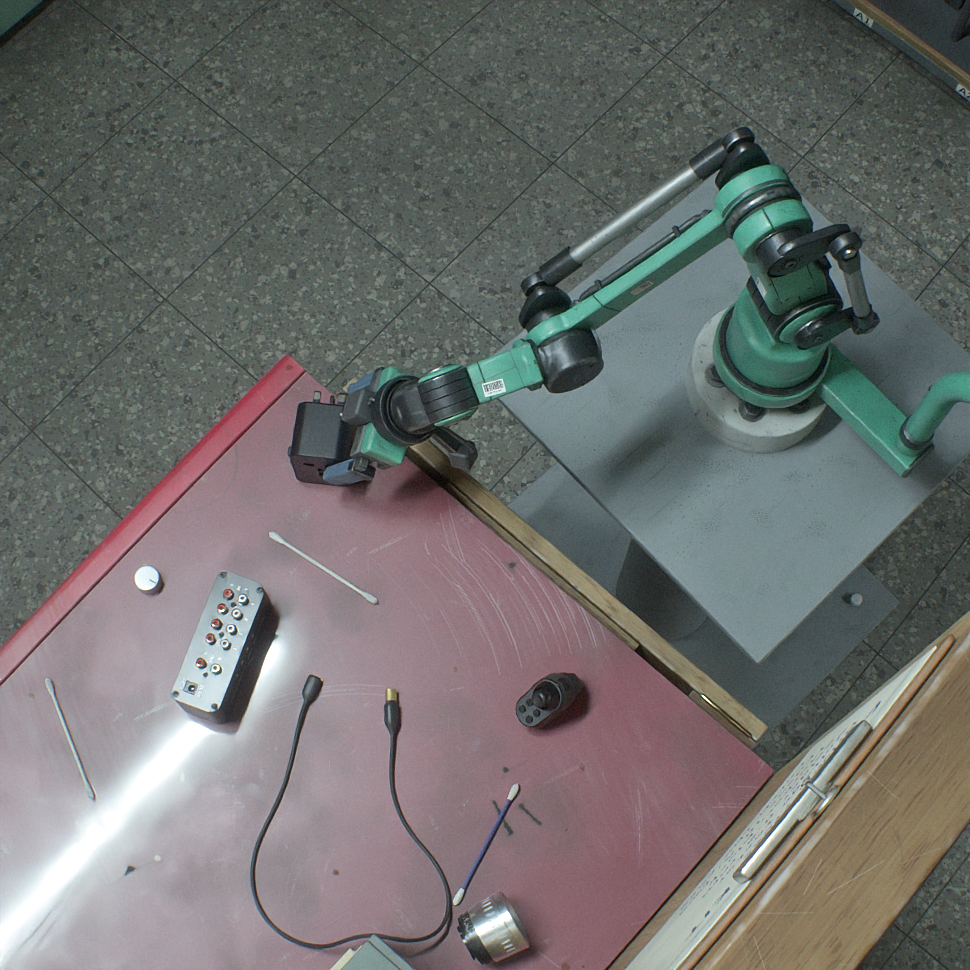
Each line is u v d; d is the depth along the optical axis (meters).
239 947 1.263
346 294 2.415
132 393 2.351
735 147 1.119
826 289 1.289
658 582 1.979
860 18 2.595
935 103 2.571
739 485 1.488
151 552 1.382
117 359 2.370
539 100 2.547
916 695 0.665
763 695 2.198
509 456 2.329
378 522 1.397
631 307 1.550
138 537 1.386
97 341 2.380
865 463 1.498
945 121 2.558
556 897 1.286
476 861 1.290
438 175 2.492
